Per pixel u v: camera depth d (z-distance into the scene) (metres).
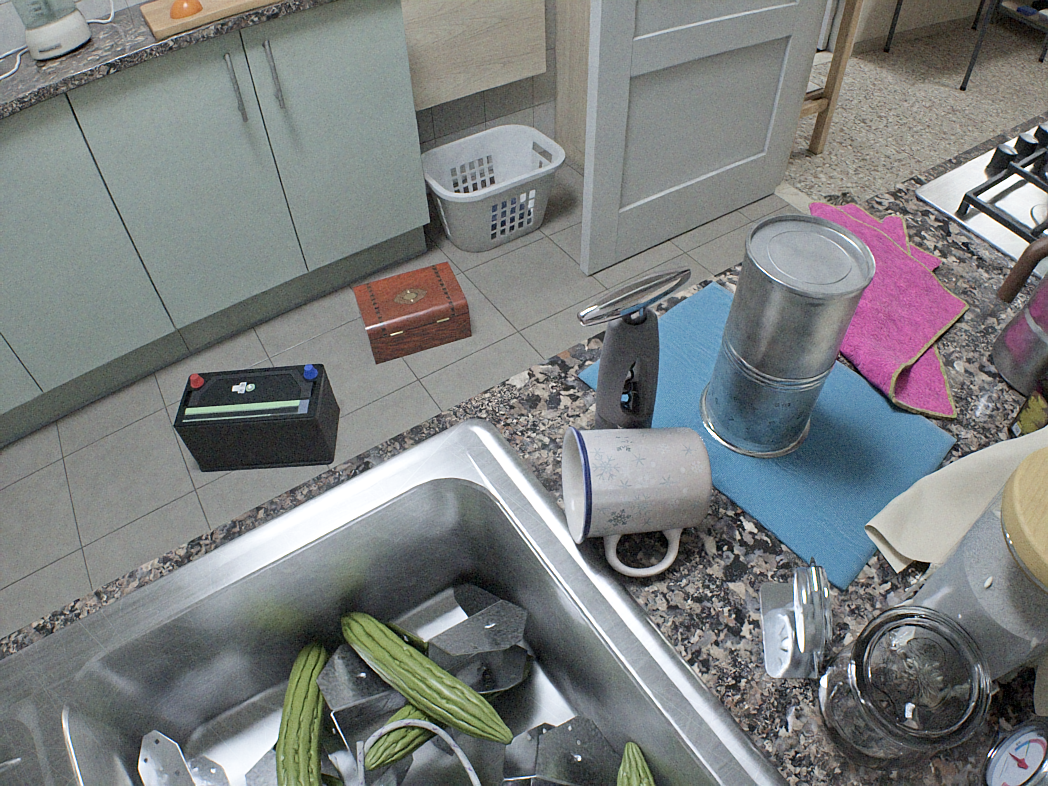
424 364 1.870
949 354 0.644
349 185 1.798
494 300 2.034
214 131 1.484
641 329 0.451
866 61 3.246
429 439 0.582
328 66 1.544
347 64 1.568
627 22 1.538
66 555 1.481
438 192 1.971
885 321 0.654
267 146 1.588
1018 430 0.557
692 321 0.671
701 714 0.430
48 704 0.425
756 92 1.993
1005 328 0.622
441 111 2.222
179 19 1.281
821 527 0.519
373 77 1.631
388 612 0.641
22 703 0.423
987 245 0.763
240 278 1.783
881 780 0.395
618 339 0.458
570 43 2.212
